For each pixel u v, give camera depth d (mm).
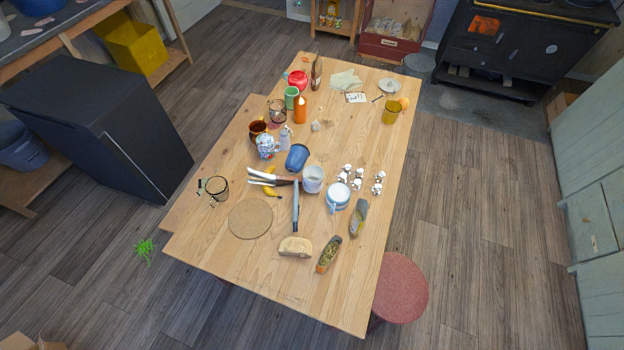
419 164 2139
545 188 2029
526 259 1729
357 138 1309
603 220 1544
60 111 1265
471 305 1574
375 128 1347
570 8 1911
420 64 2454
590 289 1489
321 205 1103
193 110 2444
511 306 1574
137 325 1495
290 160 1130
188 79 2688
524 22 2014
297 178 1114
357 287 929
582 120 1946
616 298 1345
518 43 2119
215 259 976
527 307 1572
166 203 1899
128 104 1381
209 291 1597
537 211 1921
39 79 1392
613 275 1394
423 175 2081
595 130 1804
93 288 1598
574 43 1990
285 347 1447
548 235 1821
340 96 1477
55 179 2016
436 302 1580
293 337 1473
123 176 1633
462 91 2637
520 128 2370
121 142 1404
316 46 3041
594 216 1608
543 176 2090
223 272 951
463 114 2458
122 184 1786
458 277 1661
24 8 1614
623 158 1545
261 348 1443
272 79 2705
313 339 1469
